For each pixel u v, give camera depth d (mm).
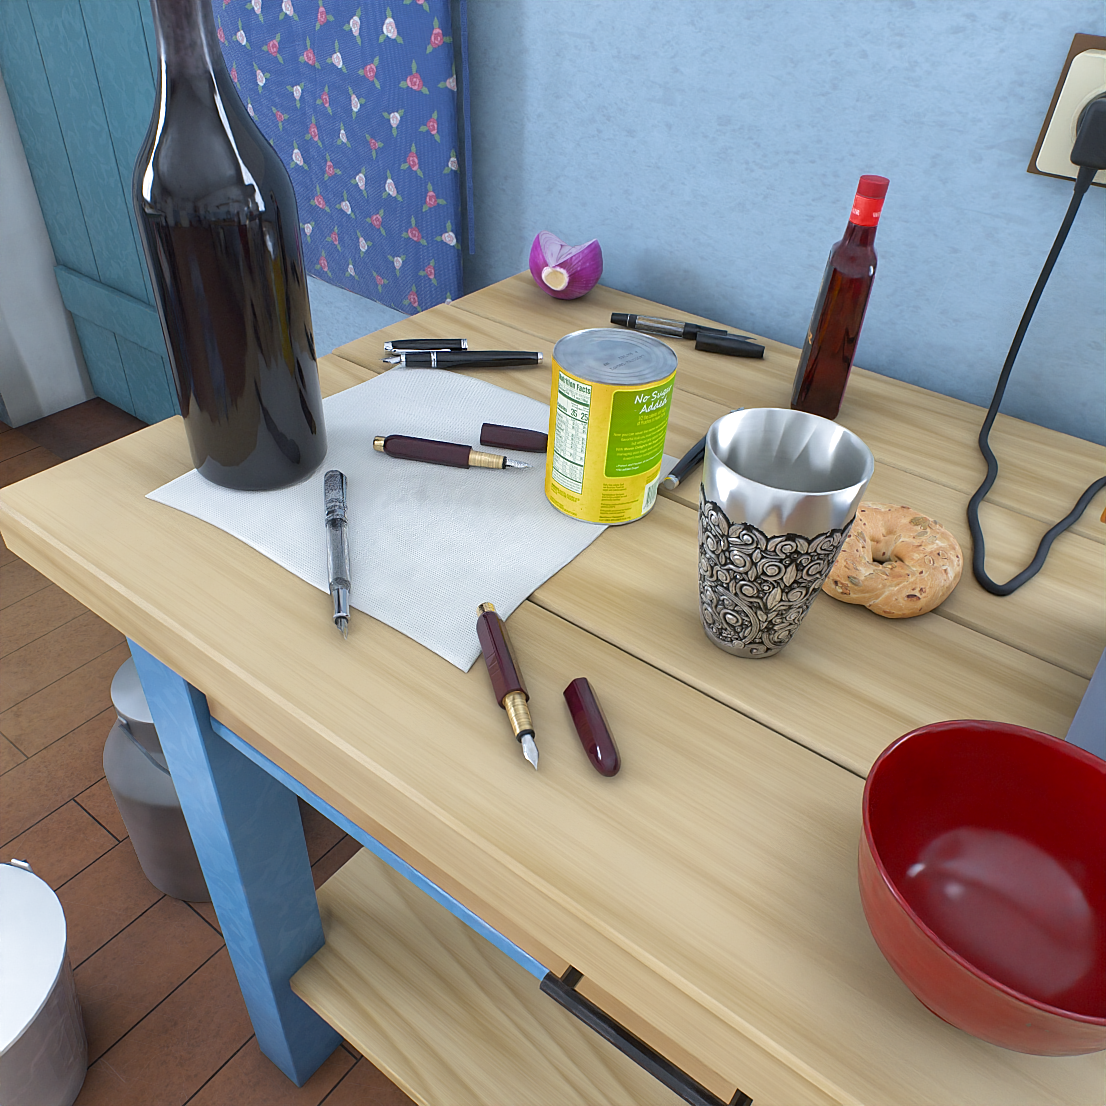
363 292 1073
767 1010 339
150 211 479
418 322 816
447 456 619
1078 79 599
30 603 1661
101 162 1754
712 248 846
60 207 1927
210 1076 1044
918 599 510
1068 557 582
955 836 376
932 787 370
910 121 697
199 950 1162
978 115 668
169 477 598
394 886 1005
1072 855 359
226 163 472
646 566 550
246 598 507
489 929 545
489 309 848
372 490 598
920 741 355
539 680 469
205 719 662
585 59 833
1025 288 704
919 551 535
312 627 492
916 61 675
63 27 1623
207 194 471
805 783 425
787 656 494
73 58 1649
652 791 417
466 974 930
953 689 480
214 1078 1043
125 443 629
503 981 927
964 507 622
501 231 986
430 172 929
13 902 938
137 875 1240
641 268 902
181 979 1131
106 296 1949
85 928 1177
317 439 595
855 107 715
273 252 504
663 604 523
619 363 538
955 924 355
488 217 988
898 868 365
